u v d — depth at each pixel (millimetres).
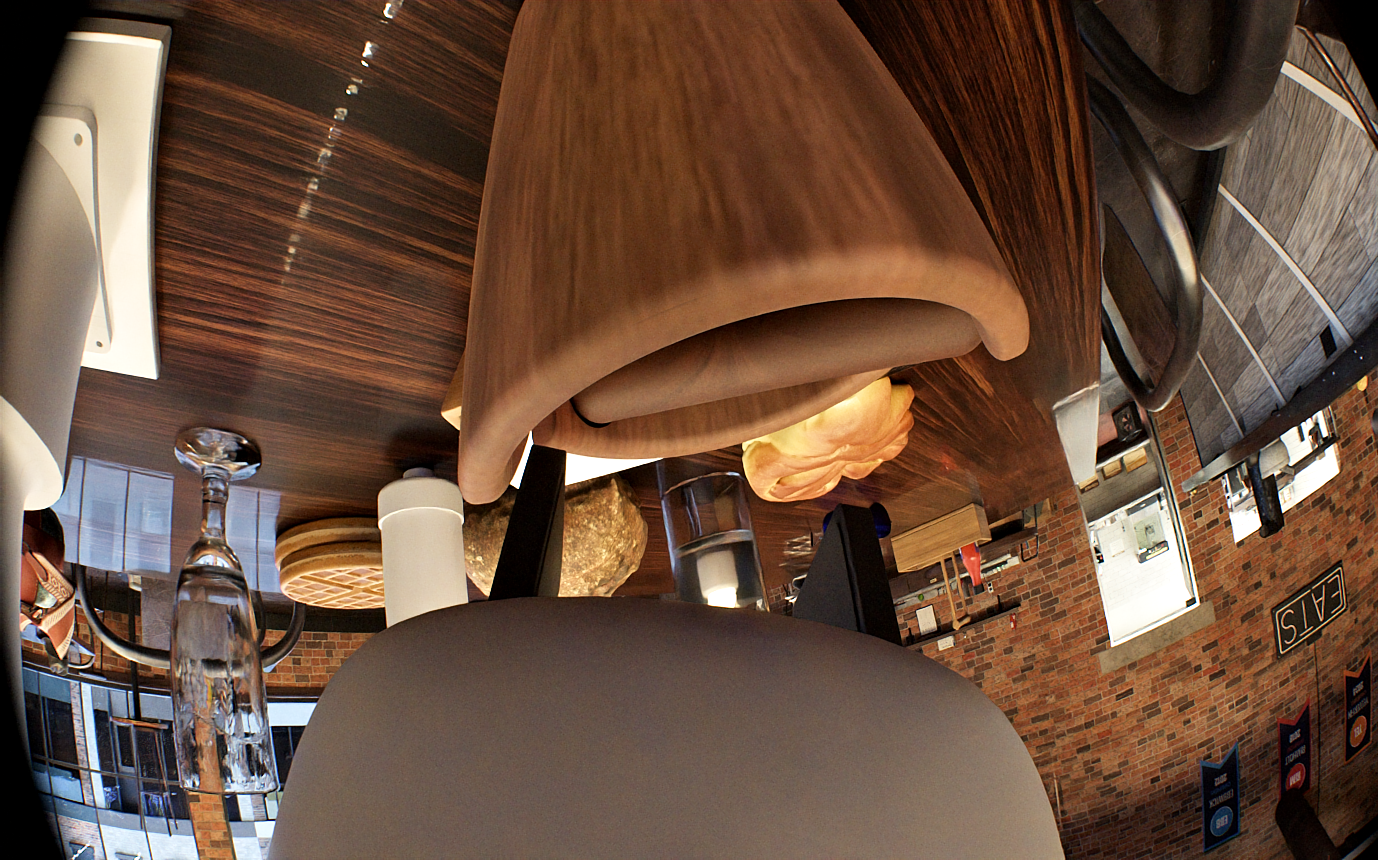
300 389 252
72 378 92
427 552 340
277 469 313
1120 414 5380
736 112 75
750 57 81
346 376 258
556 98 90
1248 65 104
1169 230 296
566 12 100
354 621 5128
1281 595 3575
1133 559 7152
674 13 87
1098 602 5075
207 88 101
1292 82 735
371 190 170
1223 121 143
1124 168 1715
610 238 72
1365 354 619
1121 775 4566
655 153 75
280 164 141
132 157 90
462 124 163
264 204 151
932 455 701
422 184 178
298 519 392
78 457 190
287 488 341
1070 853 4753
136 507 276
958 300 78
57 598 177
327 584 427
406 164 167
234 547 403
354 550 402
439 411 318
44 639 955
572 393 76
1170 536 6772
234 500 328
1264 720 3474
